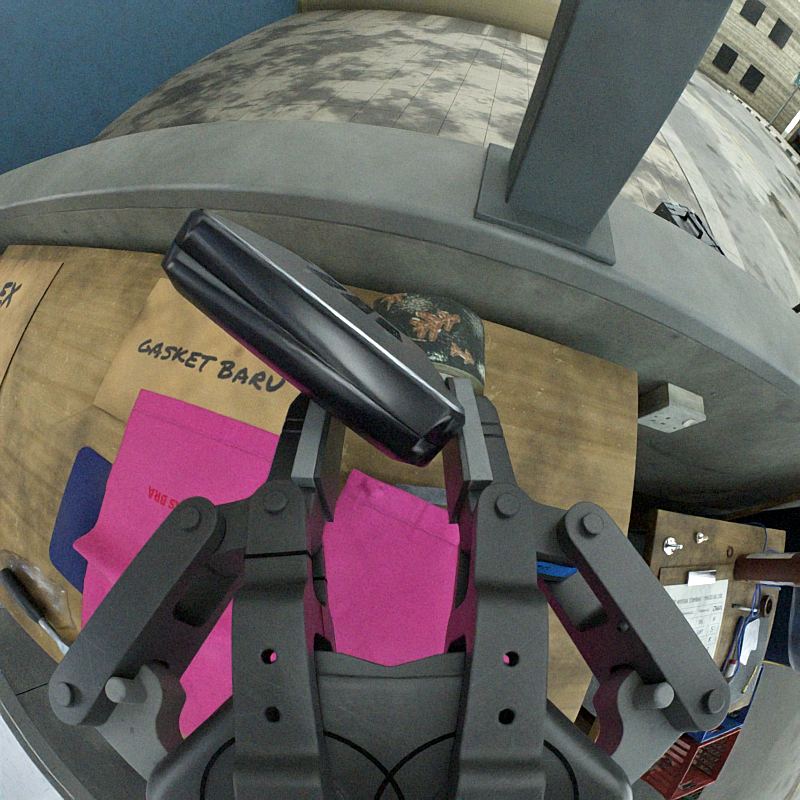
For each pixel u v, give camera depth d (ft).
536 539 0.206
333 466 0.280
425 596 0.842
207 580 0.216
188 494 0.892
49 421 0.927
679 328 0.923
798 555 0.878
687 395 1.242
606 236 0.865
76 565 0.762
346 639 0.789
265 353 0.215
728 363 0.967
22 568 0.713
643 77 0.387
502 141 5.760
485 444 0.252
